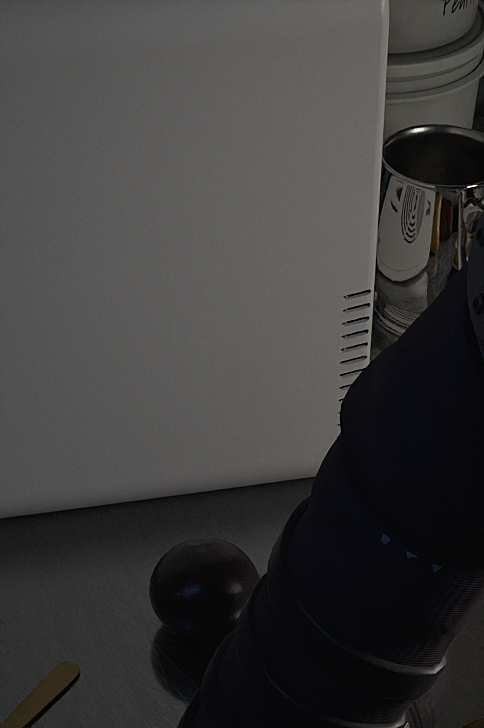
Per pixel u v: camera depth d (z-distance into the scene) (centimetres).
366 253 102.3
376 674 58.9
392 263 123.0
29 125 93.2
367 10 93.9
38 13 90.6
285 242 100.7
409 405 52.3
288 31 93.5
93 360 102.3
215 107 95.0
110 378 103.2
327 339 105.1
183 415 105.8
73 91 92.7
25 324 99.9
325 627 59.0
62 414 103.9
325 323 104.4
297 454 109.3
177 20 92.0
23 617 103.4
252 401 106.3
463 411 49.9
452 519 52.8
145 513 110.9
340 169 98.9
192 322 102.3
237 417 106.8
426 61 128.6
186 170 96.8
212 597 98.9
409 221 120.9
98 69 92.3
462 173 127.4
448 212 119.9
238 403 106.2
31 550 108.1
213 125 95.6
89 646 101.6
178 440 106.7
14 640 101.9
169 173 96.7
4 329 99.8
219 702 64.7
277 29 93.3
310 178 98.8
